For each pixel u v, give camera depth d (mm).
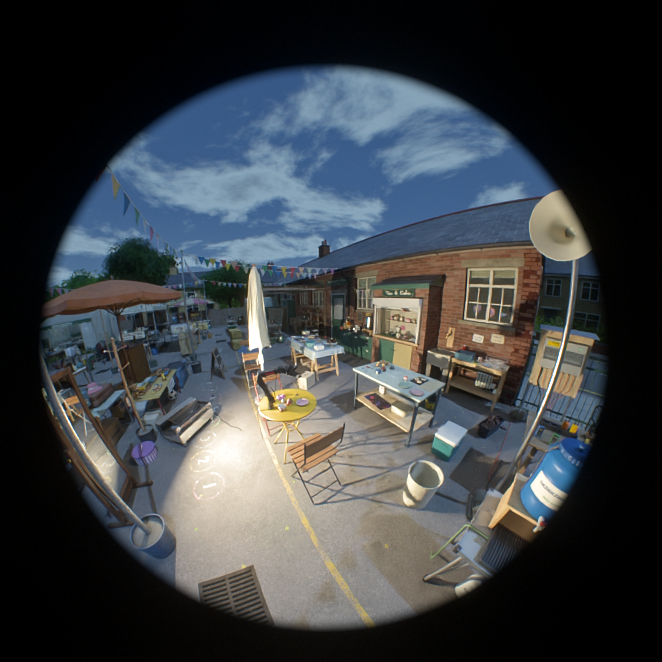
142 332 8384
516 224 2294
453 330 3447
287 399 2010
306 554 962
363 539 1067
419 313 3458
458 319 3339
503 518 568
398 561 860
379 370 2581
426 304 3367
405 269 4252
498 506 627
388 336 4410
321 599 651
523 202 3057
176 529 968
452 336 3486
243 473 1701
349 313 6573
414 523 1137
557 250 468
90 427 882
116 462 1042
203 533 1005
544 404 754
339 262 7209
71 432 468
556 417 1832
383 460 1892
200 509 1211
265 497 1447
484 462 1591
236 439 2220
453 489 1376
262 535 1085
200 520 1110
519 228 2128
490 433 1950
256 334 2772
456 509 1168
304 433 2409
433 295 3407
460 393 3207
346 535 1110
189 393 3356
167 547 750
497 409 2516
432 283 3231
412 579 715
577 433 859
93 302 1354
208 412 2457
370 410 2917
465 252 2914
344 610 578
